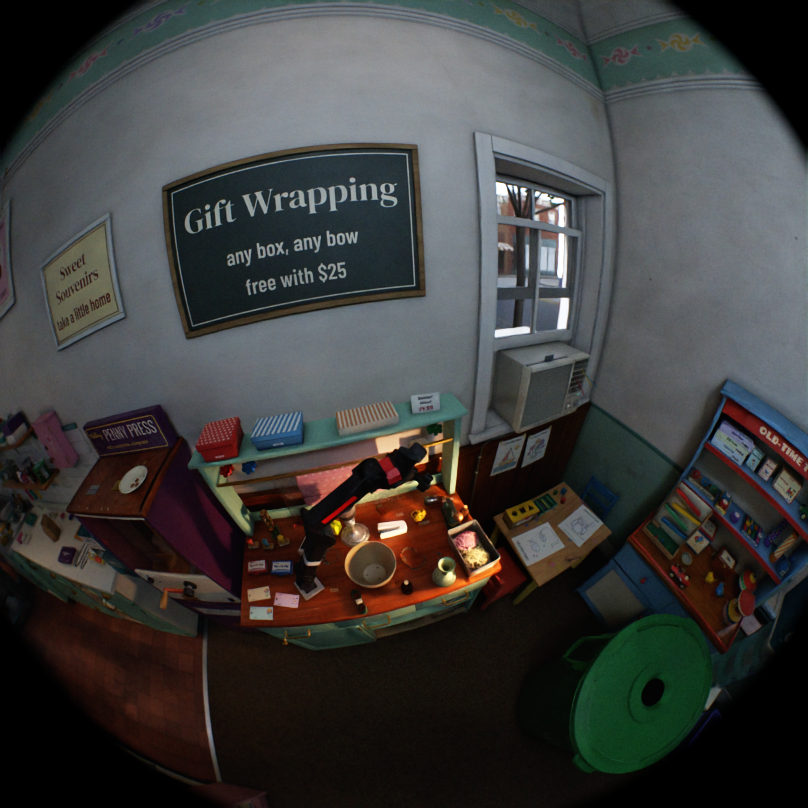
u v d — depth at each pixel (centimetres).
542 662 78.7
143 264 52.6
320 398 94.7
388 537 95.7
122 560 46.7
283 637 69.9
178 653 64.4
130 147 29.5
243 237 62.4
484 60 47.6
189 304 64.6
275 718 48.1
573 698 27.7
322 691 72.6
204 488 80.4
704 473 66.1
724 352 56.5
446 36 39.4
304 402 93.4
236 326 74.1
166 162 40.2
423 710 63.8
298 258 71.1
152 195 43.6
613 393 130.9
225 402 83.4
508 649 93.0
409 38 38.9
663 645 26.6
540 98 59.3
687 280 68.9
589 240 107.7
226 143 46.1
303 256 71.3
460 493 144.7
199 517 70.0
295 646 98.4
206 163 46.9
